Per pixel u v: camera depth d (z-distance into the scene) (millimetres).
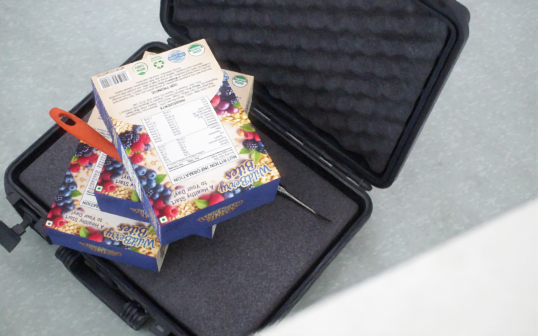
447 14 793
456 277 116
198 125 862
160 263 966
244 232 999
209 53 908
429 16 824
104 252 955
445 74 835
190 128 859
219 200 823
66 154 1046
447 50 815
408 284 116
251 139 861
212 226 901
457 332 112
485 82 1195
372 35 891
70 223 932
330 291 1045
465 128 1159
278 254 987
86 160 969
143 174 827
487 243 119
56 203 942
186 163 839
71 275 1051
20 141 1140
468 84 1193
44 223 998
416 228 1087
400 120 923
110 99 865
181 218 811
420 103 883
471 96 1183
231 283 969
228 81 962
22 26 1232
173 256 984
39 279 1048
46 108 1166
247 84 962
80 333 1016
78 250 992
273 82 1039
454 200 1106
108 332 1017
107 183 893
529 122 1164
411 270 117
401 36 851
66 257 993
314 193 1025
